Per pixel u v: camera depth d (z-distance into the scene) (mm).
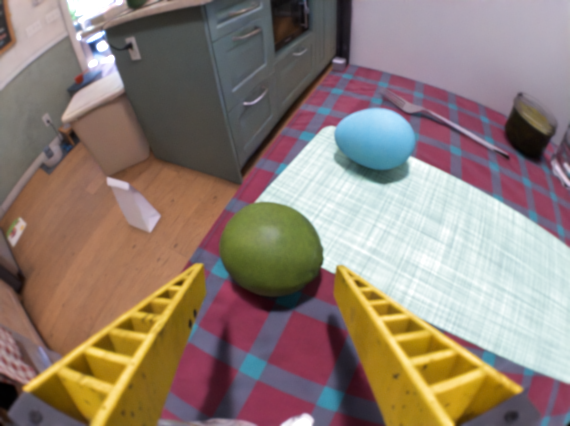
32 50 1167
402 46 352
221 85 937
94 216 1312
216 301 196
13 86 1147
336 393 151
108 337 64
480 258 197
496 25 233
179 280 112
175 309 88
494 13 220
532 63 235
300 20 1356
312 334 178
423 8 283
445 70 344
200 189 1367
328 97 352
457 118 321
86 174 1545
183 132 1228
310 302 192
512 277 180
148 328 78
